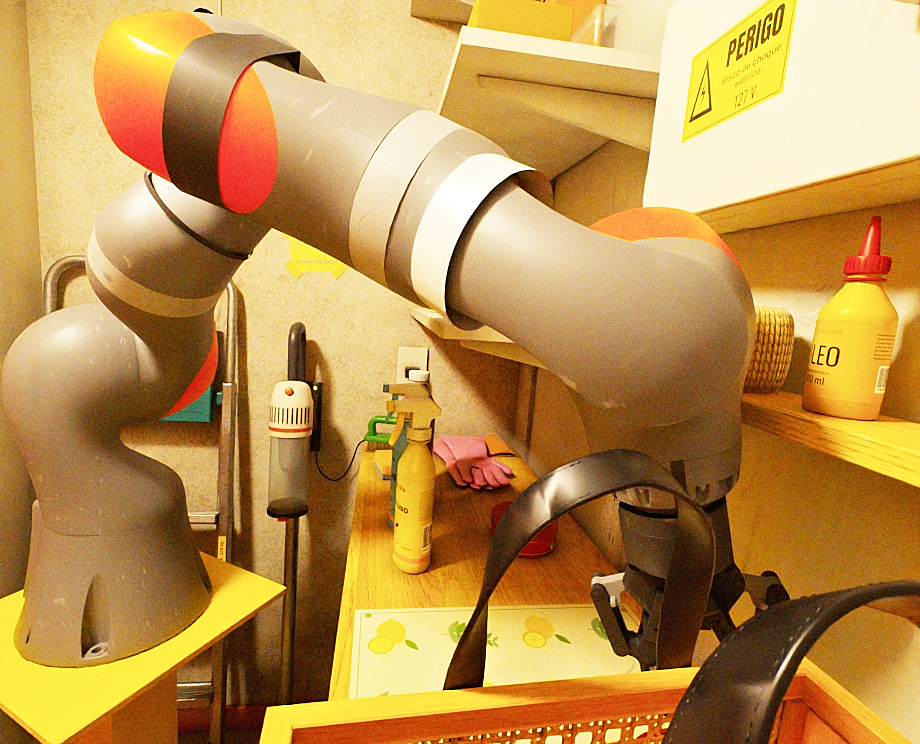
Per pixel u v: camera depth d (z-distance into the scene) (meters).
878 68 0.279
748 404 0.362
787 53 0.343
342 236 0.357
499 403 1.303
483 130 0.793
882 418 0.332
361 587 0.620
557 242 0.275
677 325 0.255
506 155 0.343
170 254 0.479
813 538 0.411
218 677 1.164
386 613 0.573
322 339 1.215
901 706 0.338
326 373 1.230
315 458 1.261
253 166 0.340
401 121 0.336
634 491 0.328
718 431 0.306
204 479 1.232
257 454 1.240
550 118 0.722
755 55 0.373
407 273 0.345
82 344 0.580
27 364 0.561
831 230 0.408
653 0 0.710
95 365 0.583
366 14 1.111
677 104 0.473
